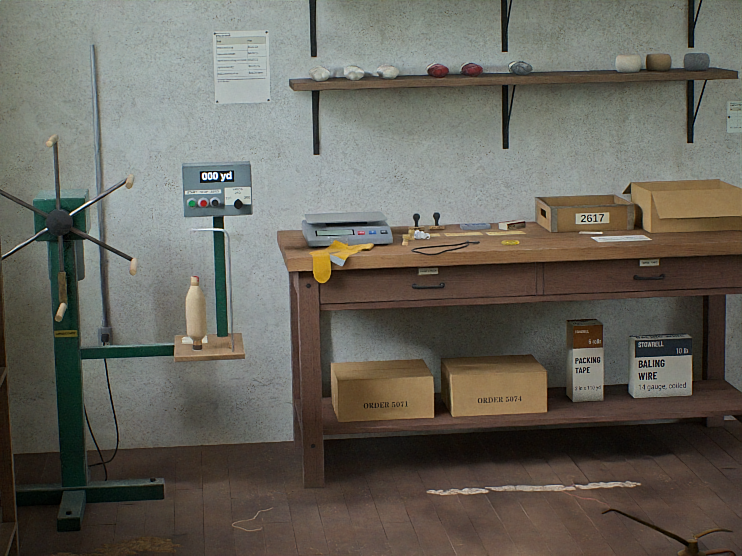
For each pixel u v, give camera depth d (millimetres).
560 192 6953
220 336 6215
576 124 6913
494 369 6591
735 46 6923
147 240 6822
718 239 6363
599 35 6861
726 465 6525
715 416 7067
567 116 6904
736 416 6714
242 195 6076
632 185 6799
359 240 6373
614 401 6719
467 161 6895
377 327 6973
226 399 6961
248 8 6709
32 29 6642
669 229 6558
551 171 6935
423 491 6288
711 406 6604
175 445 6973
